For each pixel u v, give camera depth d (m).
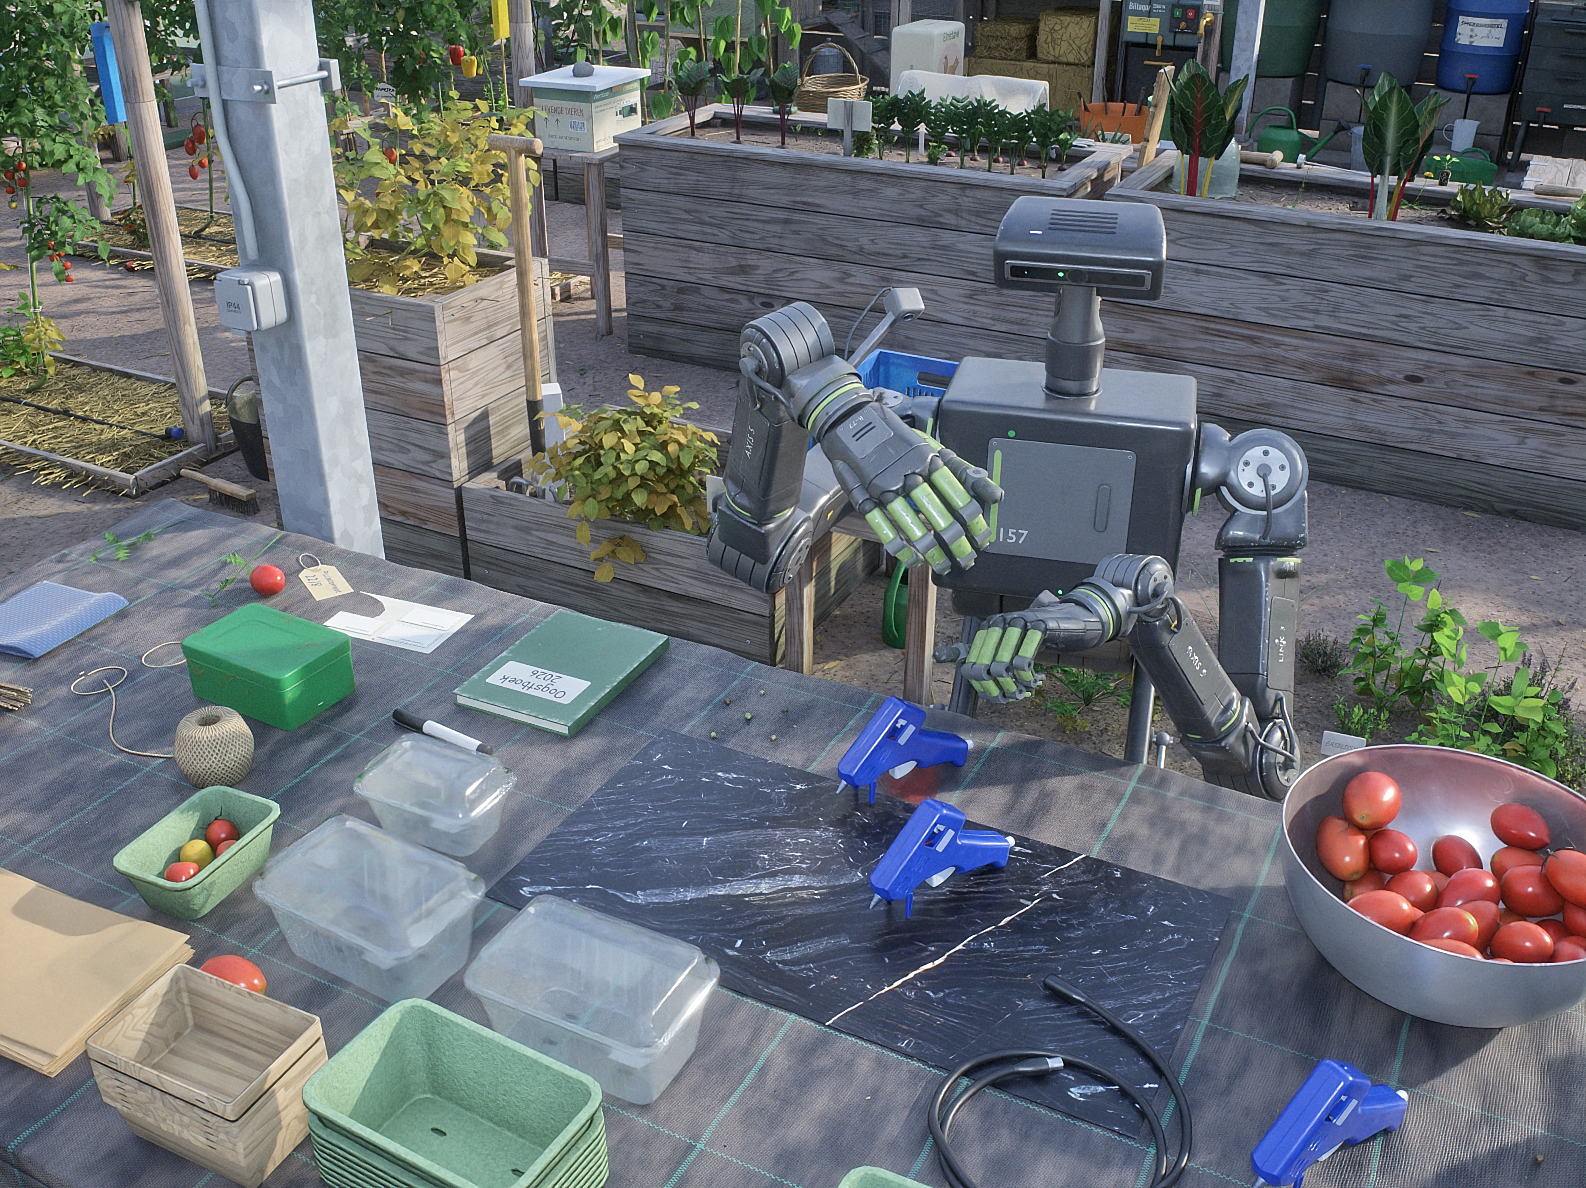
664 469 3.124
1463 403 3.874
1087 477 1.679
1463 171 6.808
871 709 1.670
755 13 8.126
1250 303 4.028
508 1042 1.024
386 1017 1.044
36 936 1.305
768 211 4.599
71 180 7.433
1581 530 3.865
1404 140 3.737
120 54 3.729
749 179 4.584
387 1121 1.053
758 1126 1.146
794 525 1.486
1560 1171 1.101
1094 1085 1.180
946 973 1.294
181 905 1.335
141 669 1.741
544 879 1.405
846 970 1.297
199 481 4.018
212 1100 1.033
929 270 4.431
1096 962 1.306
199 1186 1.090
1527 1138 1.129
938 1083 1.185
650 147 4.700
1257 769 1.611
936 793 1.530
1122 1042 1.221
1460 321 3.793
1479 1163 1.109
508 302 3.477
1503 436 3.860
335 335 2.037
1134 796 1.525
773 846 1.450
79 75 6.198
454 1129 1.049
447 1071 1.062
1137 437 1.645
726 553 1.497
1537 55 7.186
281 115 1.864
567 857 1.434
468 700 1.668
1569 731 2.832
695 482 3.305
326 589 1.916
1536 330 3.715
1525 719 2.678
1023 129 4.283
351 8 5.417
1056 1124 1.147
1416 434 3.964
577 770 1.565
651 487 3.175
